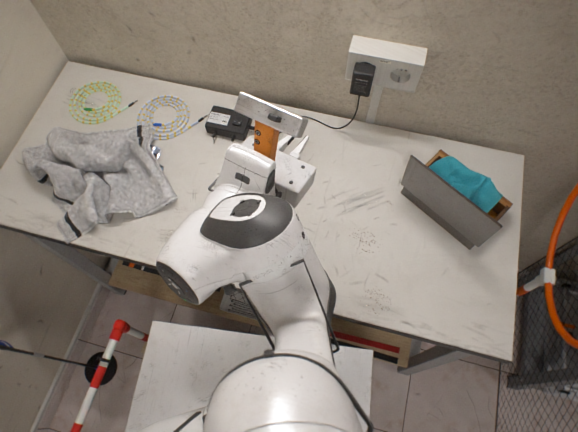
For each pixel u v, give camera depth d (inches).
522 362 58.56
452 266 35.86
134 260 36.90
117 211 36.91
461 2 29.23
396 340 57.08
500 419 59.26
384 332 57.54
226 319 65.82
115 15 39.33
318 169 39.99
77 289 59.88
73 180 37.31
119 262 62.54
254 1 33.78
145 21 38.98
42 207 39.11
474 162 39.88
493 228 30.71
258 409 10.17
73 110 43.53
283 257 17.98
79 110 43.51
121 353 64.16
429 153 40.39
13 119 42.04
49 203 39.26
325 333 18.32
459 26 30.90
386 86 35.66
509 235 36.85
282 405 10.16
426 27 31.70
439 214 35.86
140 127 41.94
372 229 37.40
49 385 58.70
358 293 35.14
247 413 10.19
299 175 24.60
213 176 39.97
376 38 33.80
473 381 61.33
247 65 40.56
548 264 41.44
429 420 59.43
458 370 61.98
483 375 61.62
